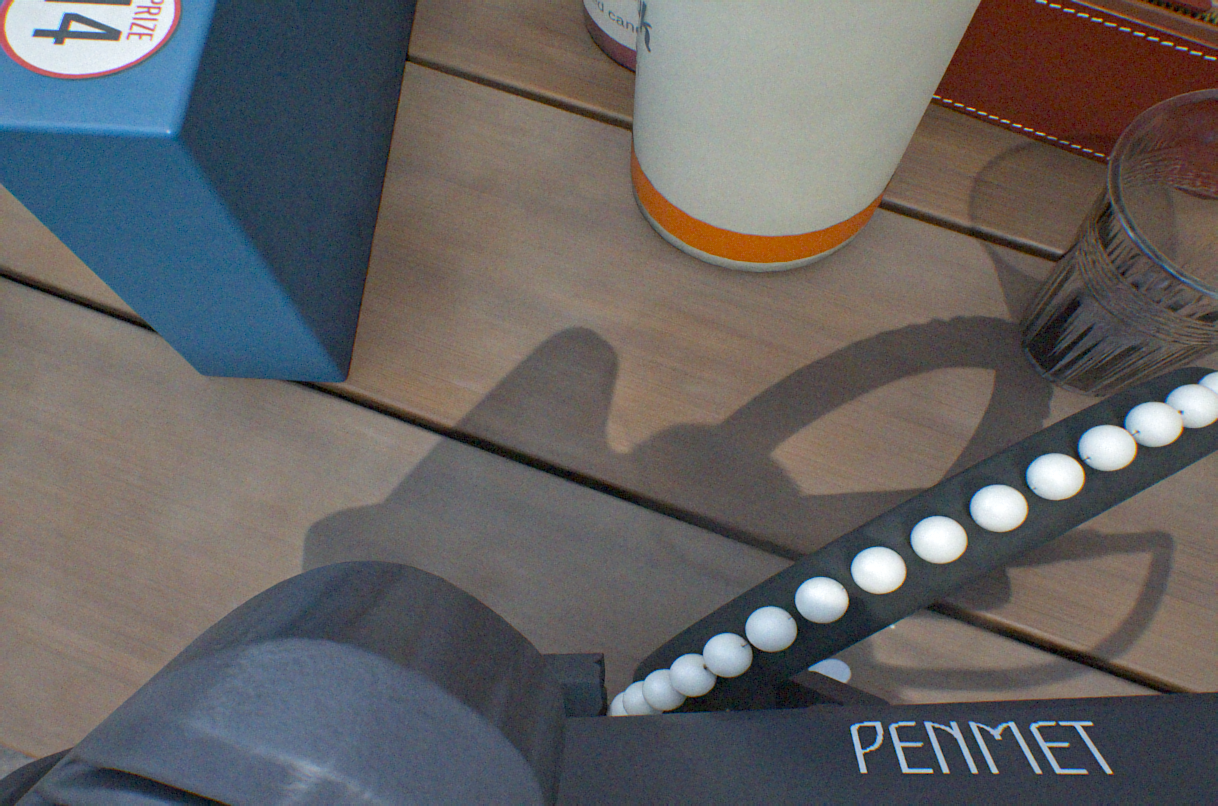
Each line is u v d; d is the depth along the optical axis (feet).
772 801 0.460
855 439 1.051
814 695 0.624
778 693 0.658
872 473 1.037
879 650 0.969
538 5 1.266
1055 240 1.145
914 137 1.196
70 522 1.008
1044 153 1.190
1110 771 0.467
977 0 0.781
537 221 1.147
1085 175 1.178
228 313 0.903
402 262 1.125
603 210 1.153
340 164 0.991
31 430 1.045
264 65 0.777
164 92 0.649
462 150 1.182
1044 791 0.456
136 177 0.689
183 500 1.018
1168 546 1.011
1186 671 0.965
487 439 1.050
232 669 0.186
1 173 0.693
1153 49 0.998
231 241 0.771
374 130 1.107
